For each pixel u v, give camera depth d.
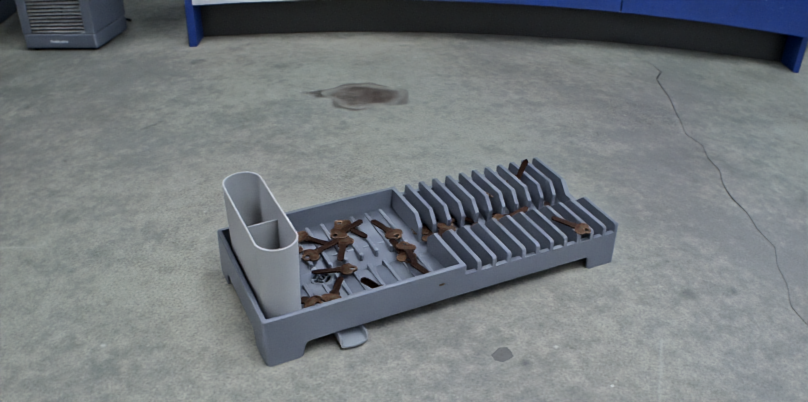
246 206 0.817
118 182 1.027
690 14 1.464
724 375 0.775
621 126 1.237
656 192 1.067
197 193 1.005
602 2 1.443
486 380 0.754
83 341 0.768
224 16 1.491
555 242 0.871
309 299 0.784
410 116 1.215
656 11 1.459
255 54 1.430
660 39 1.594
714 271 0.922
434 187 0.944
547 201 0.968
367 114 1.215
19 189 1.012
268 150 1.106
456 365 0.768
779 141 1.259
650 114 1.290
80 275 0.857
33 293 0.827
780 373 0.781
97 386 0.719
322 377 0.746
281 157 1.090
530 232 0.878
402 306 0.792
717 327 0.836
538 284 0.879
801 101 1.440
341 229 0.881
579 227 0.865
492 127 1.197
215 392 0.723
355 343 0.777
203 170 1.055
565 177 1.081
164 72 1.357
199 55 1.428
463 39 1.537
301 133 1.153
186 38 1.514
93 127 1.169
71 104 1.247
